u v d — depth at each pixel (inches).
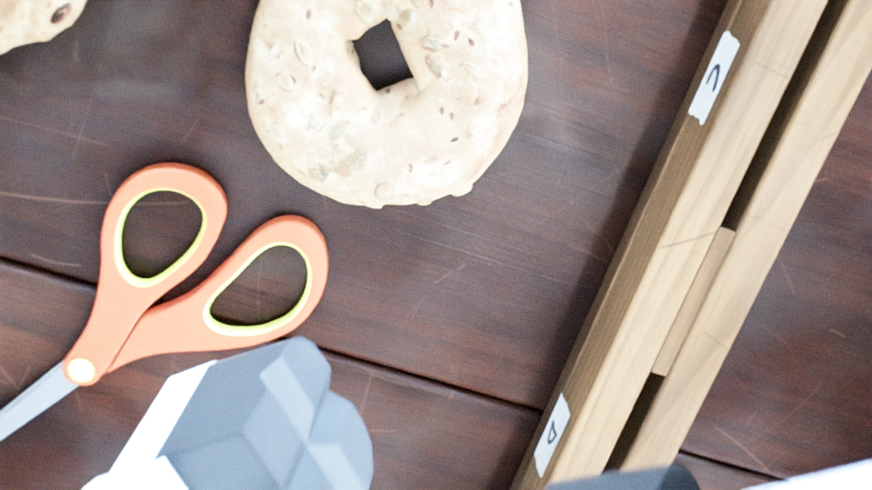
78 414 16.16
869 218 15.98
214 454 3.79
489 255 15.71
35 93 14.27
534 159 15.20
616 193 15.50
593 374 15.19
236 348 15.95
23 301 15.40
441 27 13.26
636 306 14.62
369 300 15.83
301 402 4.15
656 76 14.89
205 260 15.38
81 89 14.30
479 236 15.58
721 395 16.95
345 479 4.30
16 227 14.97
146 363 15.93
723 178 14.01
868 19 13.35
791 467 17.58
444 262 15.70
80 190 14.84
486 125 13.77
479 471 17.12
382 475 17.01
